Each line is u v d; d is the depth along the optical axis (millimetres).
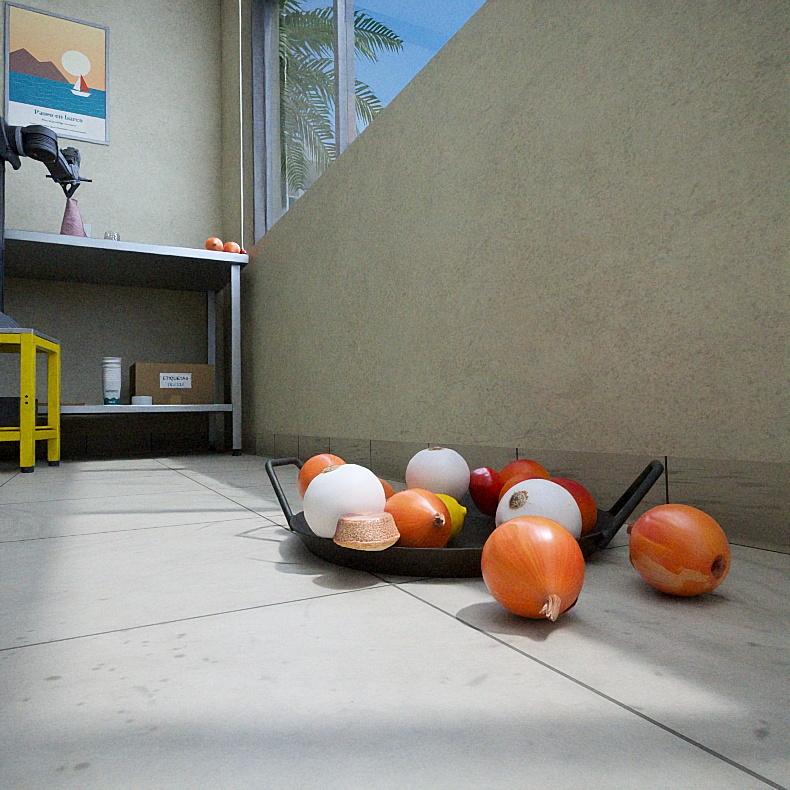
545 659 377
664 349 778
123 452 2998
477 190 1150
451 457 795
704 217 728
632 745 278
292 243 2176
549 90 972
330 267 1839
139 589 554
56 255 2448
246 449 2780
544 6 982
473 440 1161
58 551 726
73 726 306
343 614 472
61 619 473
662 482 777
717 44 713
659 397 785
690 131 745
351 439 1684
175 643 417
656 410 789
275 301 2370
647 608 471
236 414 2618
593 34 888
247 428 2777
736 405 692
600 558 637
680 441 757
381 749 279
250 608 492
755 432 673
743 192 685
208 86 3285
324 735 292
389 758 271
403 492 631
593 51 888
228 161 3151
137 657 394
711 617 448
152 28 3162
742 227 686
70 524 919
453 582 556
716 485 710
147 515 992
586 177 900
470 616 461
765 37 663
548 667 365
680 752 271
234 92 3026
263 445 2515
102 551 721
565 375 939
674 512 492
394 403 1458
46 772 266
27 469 1908
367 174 1598
